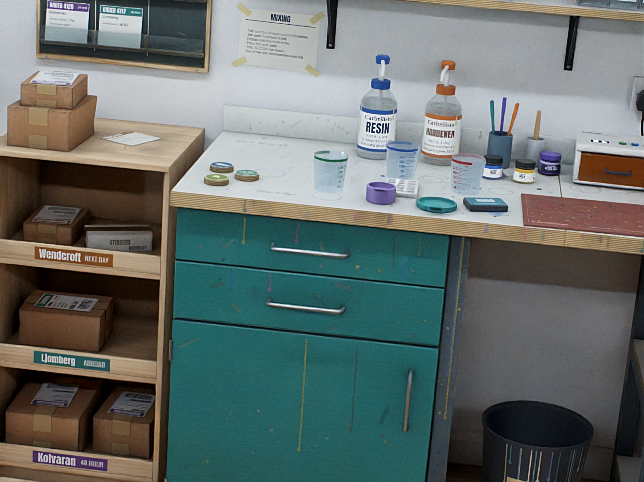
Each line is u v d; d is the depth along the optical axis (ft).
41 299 12.600
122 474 12.258
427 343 10.878
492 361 13.074
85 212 12.556
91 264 11.728
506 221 10.553
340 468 11.274
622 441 12.822
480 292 12.897
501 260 12.785
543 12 11.427
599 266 12.688
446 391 11.004
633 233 10.426
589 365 12.968
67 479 12.413
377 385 11.029
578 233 10.410
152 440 12.617
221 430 11.308
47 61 12.778
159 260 11.644
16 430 12.445
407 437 11.125
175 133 12.423
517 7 11.441
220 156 11.780
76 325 12.347
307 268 10.824
